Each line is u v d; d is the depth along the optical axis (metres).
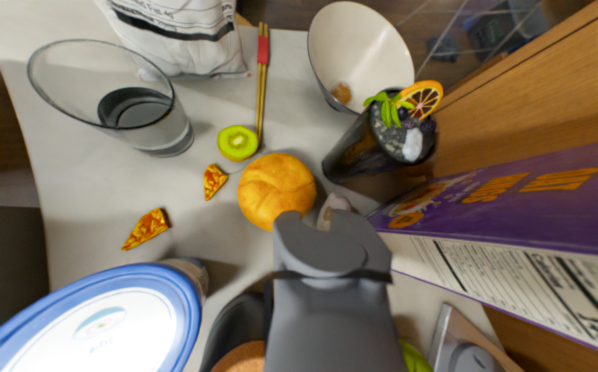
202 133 0.282
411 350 0.264
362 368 0.066
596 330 0.126
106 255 0.227
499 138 0.332
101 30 0.272
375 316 0.088
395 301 0.326
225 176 0.272
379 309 0.092
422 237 0.193
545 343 0.363
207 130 0.285
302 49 0.370
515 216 0.153
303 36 0.377
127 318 0.140
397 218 0.253
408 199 0.308
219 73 0.308
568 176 0.177
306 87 0.357
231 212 0.272
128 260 0.231
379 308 0.092
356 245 0.119
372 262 0.103
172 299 0.148
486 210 0.176
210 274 0.250
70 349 0.132
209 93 0.297
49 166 0.230
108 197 0.237
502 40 1.730
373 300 0.090
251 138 0.271
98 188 0.236
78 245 0.223
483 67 1.164
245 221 0.275
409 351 0.262
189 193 0.261
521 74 0.302
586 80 0.265
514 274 0.142
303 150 0.328
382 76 0.356
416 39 1.683
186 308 0.149
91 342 0.134
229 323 0.198
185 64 0.265
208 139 0.283
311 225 0.306
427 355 0.324
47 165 0.230
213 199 0.268
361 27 0.333
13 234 0.228
